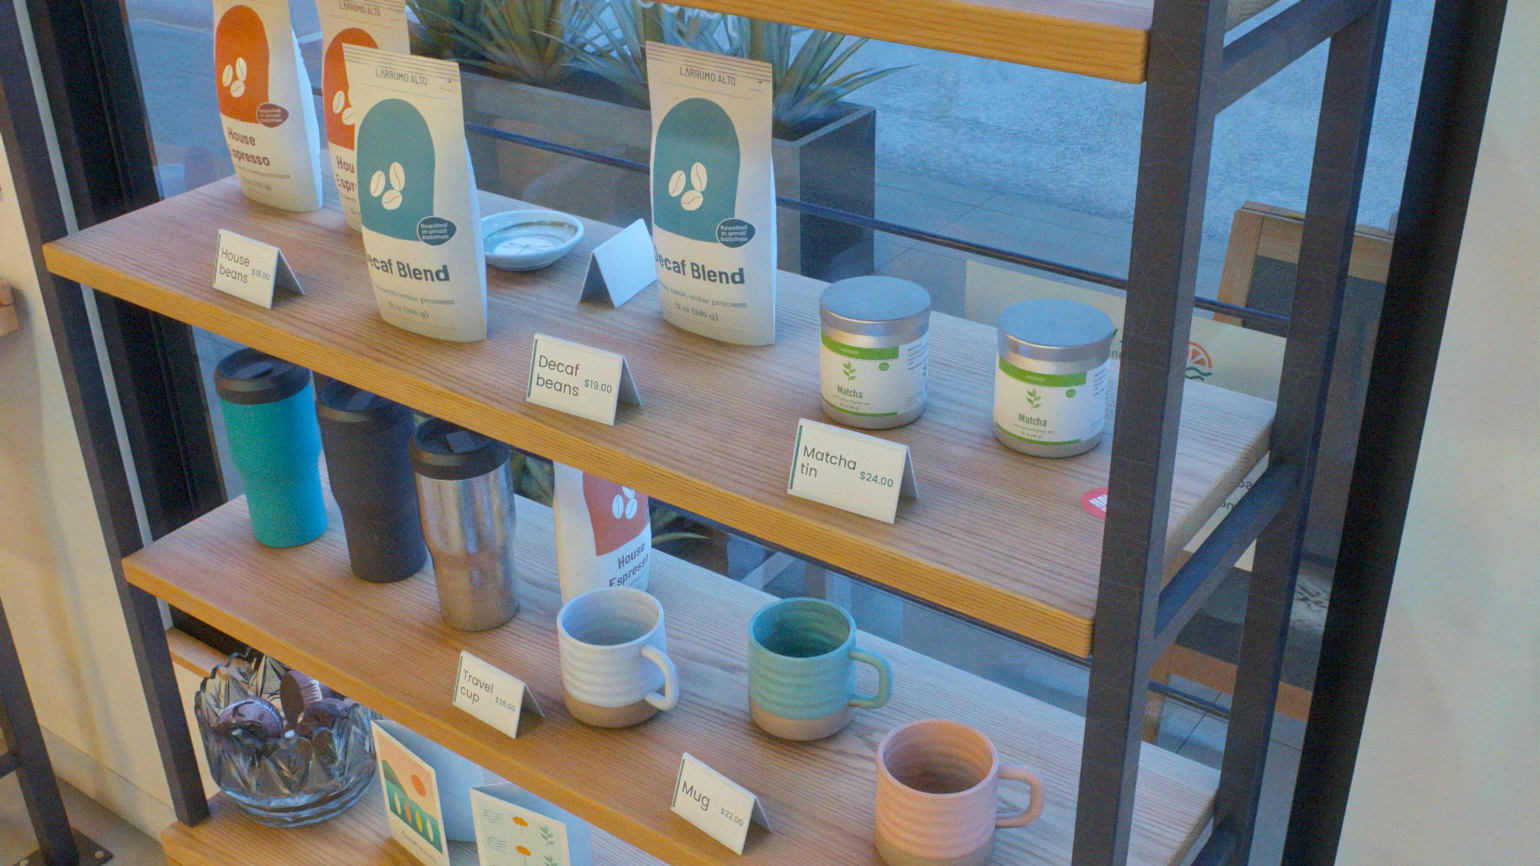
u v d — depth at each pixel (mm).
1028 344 957
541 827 1441
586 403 1043
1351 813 1195
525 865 1478
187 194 1421
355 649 1349
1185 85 693
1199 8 675
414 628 1374
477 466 1287
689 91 1084
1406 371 1052
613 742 1239
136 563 1468
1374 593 1132
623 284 1202
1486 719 1098
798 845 1138
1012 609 868
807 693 1204
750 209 1081
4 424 2268
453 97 1067
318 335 1162
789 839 1144
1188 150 704
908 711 1266
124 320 2008
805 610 1263
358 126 1112
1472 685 1094
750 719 1261
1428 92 972
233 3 1330
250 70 1321
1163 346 751
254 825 1640
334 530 1512
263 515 1471
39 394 2166
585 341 1145
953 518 932
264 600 1414
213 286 1239
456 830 1611
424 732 1281
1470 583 1065
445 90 1069
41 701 2607
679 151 1089
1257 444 1012
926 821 1069
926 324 1012
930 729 1129
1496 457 1019
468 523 1308
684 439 1019
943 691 1287
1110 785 881
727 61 1059
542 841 1449
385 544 1414
